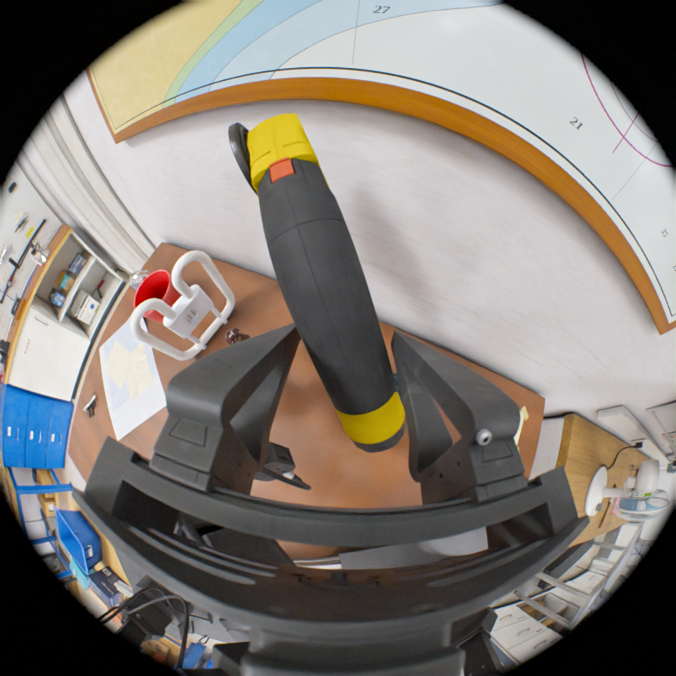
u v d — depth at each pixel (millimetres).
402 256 284
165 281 384
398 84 83
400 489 339
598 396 288
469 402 55
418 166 161
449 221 203
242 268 475
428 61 56
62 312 783
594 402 316
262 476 202
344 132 153
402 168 170
